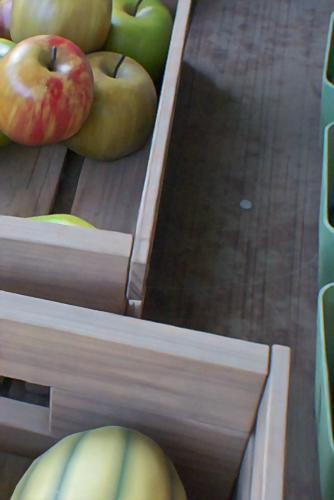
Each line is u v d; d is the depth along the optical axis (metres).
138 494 0.330
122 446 0.348
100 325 0.357
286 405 0.329
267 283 0.527
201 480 0.397
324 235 0.474
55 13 0.572
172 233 0.560
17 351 0.372
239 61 0.706
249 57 0.710
